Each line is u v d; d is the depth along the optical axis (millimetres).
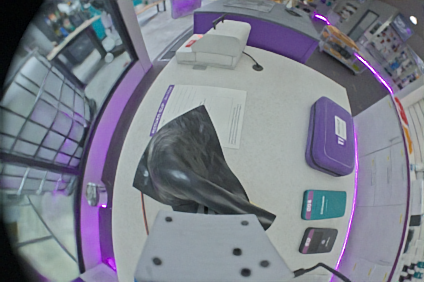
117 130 980
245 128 309
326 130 285
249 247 79
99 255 483
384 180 932
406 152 681
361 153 1380
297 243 272
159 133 240
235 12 257
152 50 1309
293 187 301
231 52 279
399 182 723
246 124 311
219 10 250
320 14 3909
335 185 329
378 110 1109
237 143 295
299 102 363
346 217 316
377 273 509
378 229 794
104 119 744
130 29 495
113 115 883
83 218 426
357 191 1307
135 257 169
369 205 1048
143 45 842
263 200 281
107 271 395
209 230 90
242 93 327
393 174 823
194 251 65
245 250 75
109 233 675
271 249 78
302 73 404
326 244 267
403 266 325
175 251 59
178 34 1492
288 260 257
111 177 860
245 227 102
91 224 522
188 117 283
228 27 239
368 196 1107
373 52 2540
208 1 2202
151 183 222
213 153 261
